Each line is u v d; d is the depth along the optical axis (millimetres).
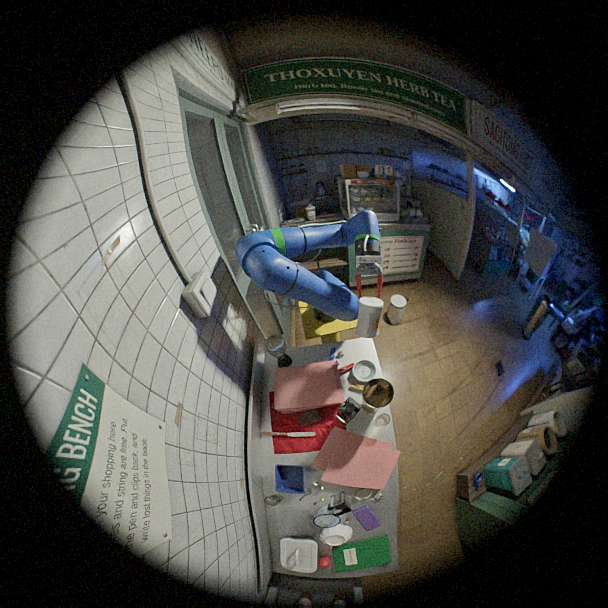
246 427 525
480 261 1966
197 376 367
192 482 159
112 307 147
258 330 873
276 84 388
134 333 199
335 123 1646
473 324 1507
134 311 206
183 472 160
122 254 166
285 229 607
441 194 1741
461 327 1543
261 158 1256
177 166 265
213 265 526
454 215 1657
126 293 186
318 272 866
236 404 514
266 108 657
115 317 153
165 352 278
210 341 461
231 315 618
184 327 358
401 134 1582
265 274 431
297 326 2012
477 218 1664
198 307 389
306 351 790
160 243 280
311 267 1979
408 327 1736
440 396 1140
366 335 597
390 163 2210
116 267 154
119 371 138
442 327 1623
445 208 1807
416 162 2054
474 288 1877
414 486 582
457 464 521
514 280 1679
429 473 623
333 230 690
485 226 1587
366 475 360
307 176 2518
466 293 1855
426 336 1608
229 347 564
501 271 1859
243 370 631
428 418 1044
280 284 469
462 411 927
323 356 759
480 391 951
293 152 2080
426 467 693
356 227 632
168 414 225
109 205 90
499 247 1720
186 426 261
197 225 429
